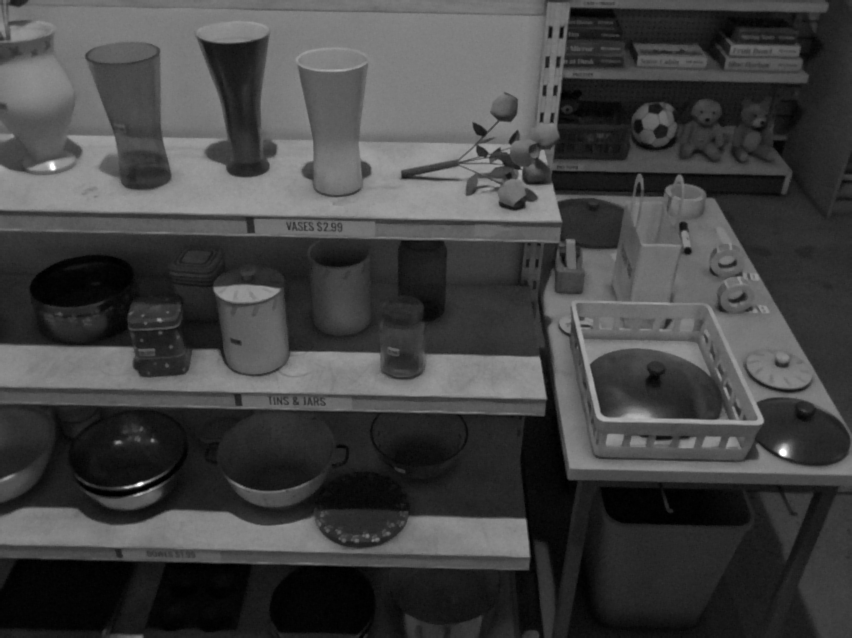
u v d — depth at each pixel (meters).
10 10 1.457
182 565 1.951
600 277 1.874
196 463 1.795
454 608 1.897
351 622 1.837
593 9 3.725
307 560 1.621
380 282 1.760
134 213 1.311
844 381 2.836
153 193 1.369
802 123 4.049
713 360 1.582
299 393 1.434
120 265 1.650
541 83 1.494
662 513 1.996
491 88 1.520
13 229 1.331
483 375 1.484
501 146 1.545
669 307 1.630
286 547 1.615
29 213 1.316
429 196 1.375
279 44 1.482
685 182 3.943
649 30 3.908
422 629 1.767
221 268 1.593
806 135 4.003
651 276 1.633
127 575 1.923
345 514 1.659
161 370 1.461
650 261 1.614
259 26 1.354
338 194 1.365
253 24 1.360
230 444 1.716
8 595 1.895
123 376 1.467
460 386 1.458
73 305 1.638
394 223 1.315
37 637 1.812
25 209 1.311
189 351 1.505
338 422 1.908
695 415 1.460
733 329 1.717
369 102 1.539
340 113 1.285
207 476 1.764
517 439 1.871
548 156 1.572
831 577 2.174
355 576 1.903
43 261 1.745
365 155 1.503
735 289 1.733
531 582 2.147
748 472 1.386
